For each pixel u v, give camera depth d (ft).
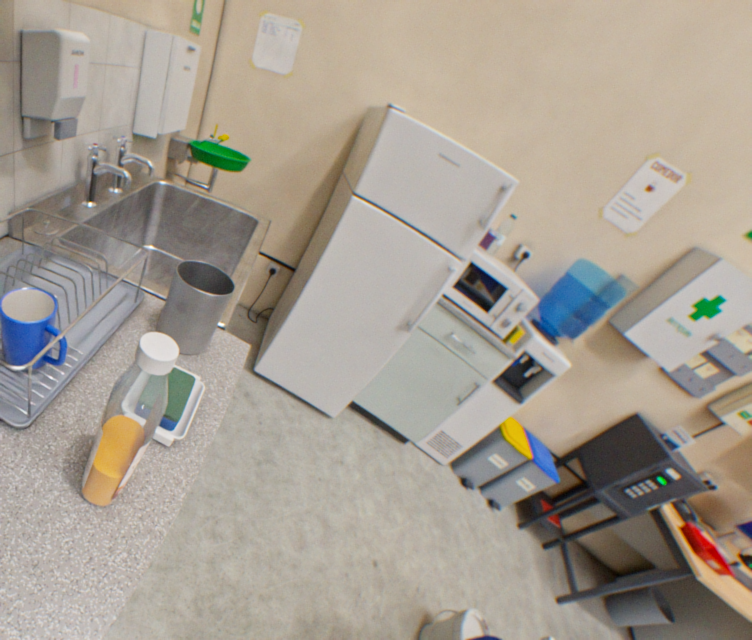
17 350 1.623
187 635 3.369
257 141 4.701
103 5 1.914
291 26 2.977
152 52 2.590
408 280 3.069
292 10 2.784
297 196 4.875
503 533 3.398
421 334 3.640
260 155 4.838
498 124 1.813
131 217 3.742
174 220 4.058
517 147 1.769
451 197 2.122
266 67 3.703
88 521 1.347
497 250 2.718
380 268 3.283
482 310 2.752
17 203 2.607
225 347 1.971
